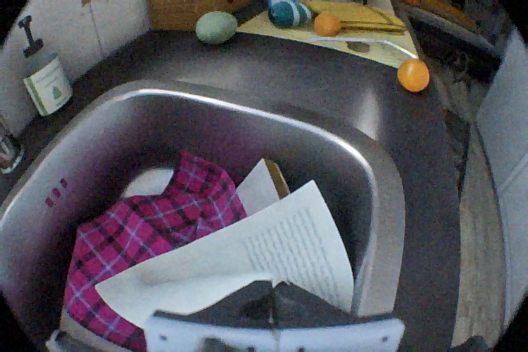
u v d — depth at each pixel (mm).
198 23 354
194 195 374
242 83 315
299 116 272
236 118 292
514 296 761
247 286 129
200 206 364
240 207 317
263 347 66
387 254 174
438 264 166
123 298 196
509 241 1011
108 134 320
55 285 254
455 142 1422
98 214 340
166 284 204
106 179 343
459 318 833
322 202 237
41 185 227
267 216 259
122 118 327
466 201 1277
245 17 500
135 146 371
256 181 306
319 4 471
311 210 241
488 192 1317
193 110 309
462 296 905
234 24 376
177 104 311
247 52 375
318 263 214
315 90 308
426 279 159
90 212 323
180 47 397
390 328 66
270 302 122
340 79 329
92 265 253
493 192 1316
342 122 268
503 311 782
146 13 446
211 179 398
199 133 337
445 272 161
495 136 1431
